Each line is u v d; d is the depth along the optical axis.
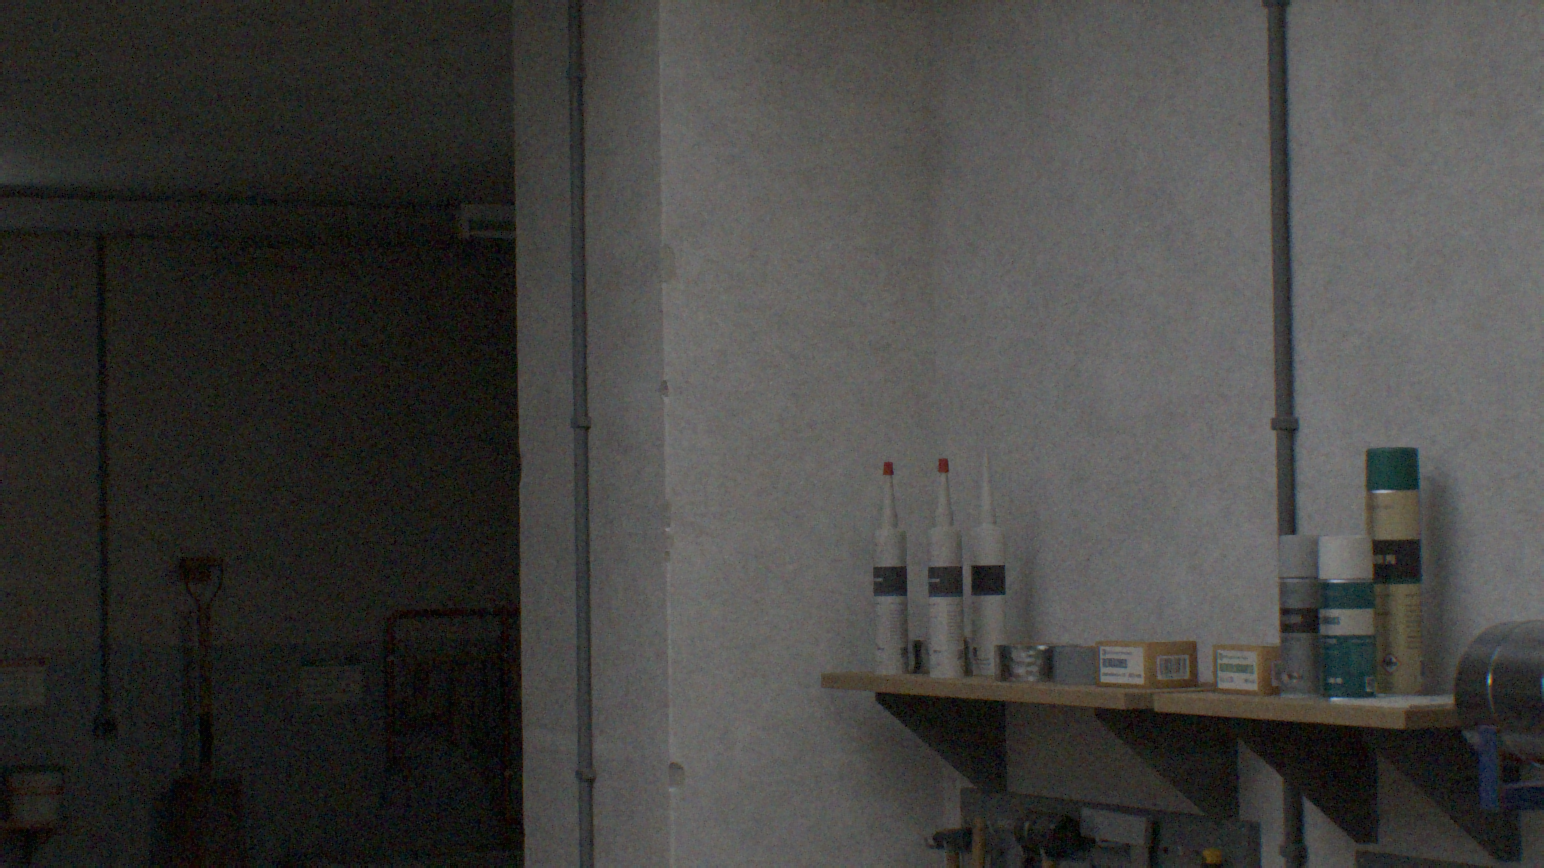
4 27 6.574
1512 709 3.541
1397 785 4.175
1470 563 4.044
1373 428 4.220
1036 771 4.969
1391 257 4.186
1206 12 4.561
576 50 5.321
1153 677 4.367
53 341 10.896
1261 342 4.443
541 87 5.491
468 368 11.511
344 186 9.551
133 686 10.963
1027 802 4.953
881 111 5.224
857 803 5.162
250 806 11.118
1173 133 4.635
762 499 5.111
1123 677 4.411
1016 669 4.659
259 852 11.126
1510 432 3.976
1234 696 4.135
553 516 5.444
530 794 5.534
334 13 6.466
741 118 5.119
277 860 11.151
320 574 11.256
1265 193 4.434
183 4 6.331
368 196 9.832
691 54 5.087
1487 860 4.015
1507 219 3.981
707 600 5.065
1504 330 3.986
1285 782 4.354
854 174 5.199
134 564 10.984
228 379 11.144
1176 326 4.628
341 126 8.195
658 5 5.069
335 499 11.288
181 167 9.016
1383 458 4.042
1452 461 4.076
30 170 9.031
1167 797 4.648
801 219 5.157
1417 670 4.036
